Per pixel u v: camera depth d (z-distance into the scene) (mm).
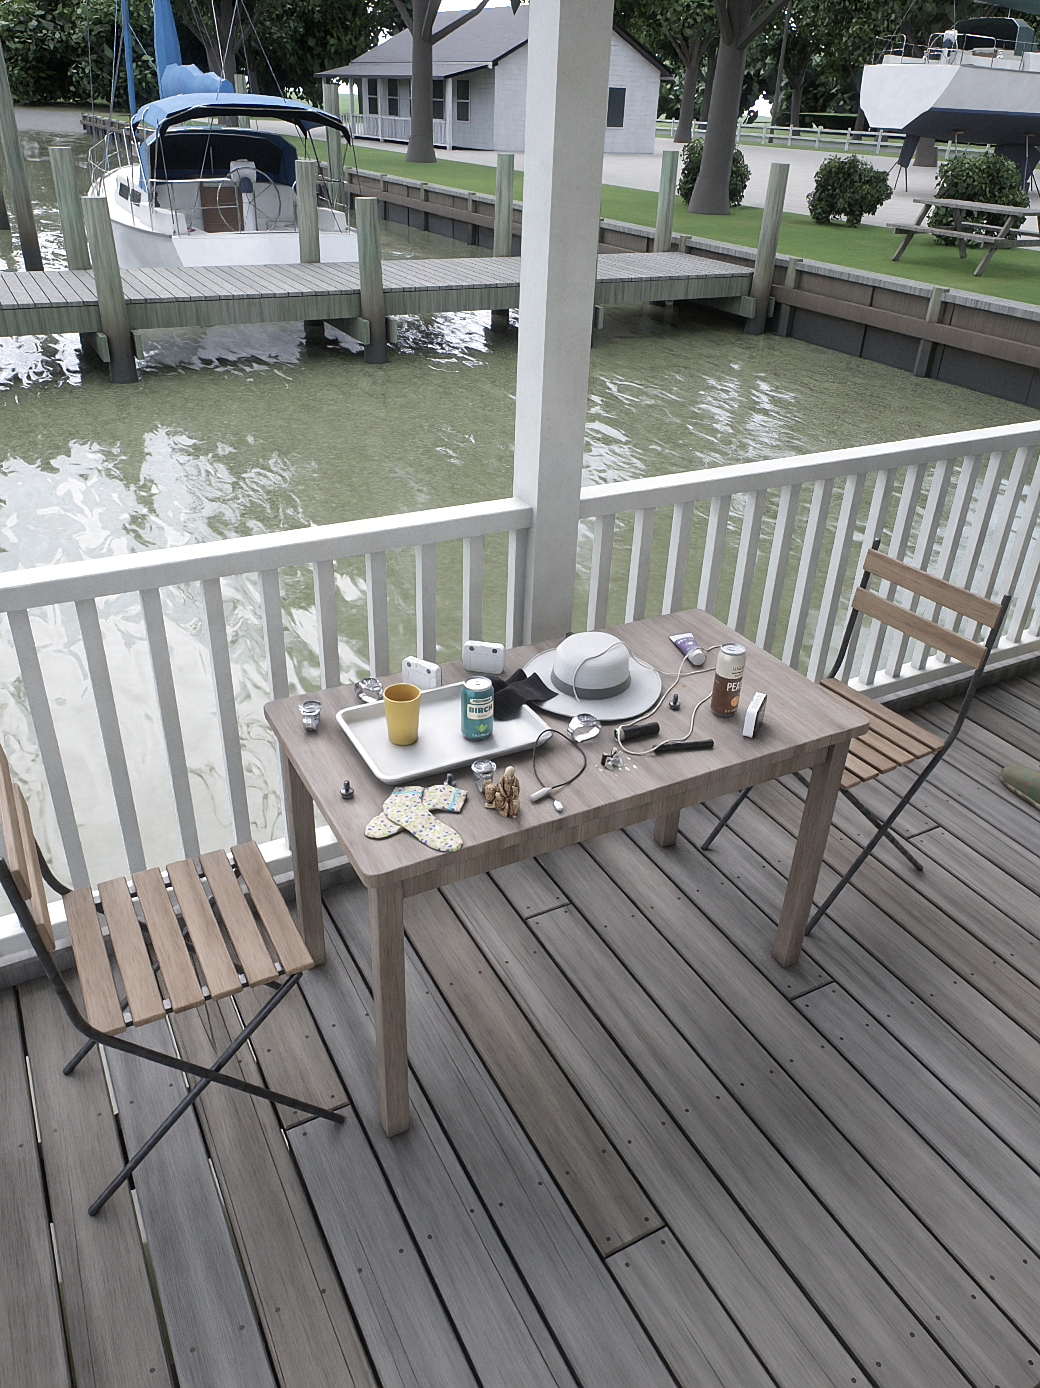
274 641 2274
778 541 2925
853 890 2774
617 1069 2230
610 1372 1696
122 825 2303
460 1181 1984
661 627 2513
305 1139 2051
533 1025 2333
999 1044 2331
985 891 2793
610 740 2057
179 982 1796
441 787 1870
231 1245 1856
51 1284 1784
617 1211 1943
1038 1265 1883
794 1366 1715
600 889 2738
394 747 1997
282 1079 2172
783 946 2492
